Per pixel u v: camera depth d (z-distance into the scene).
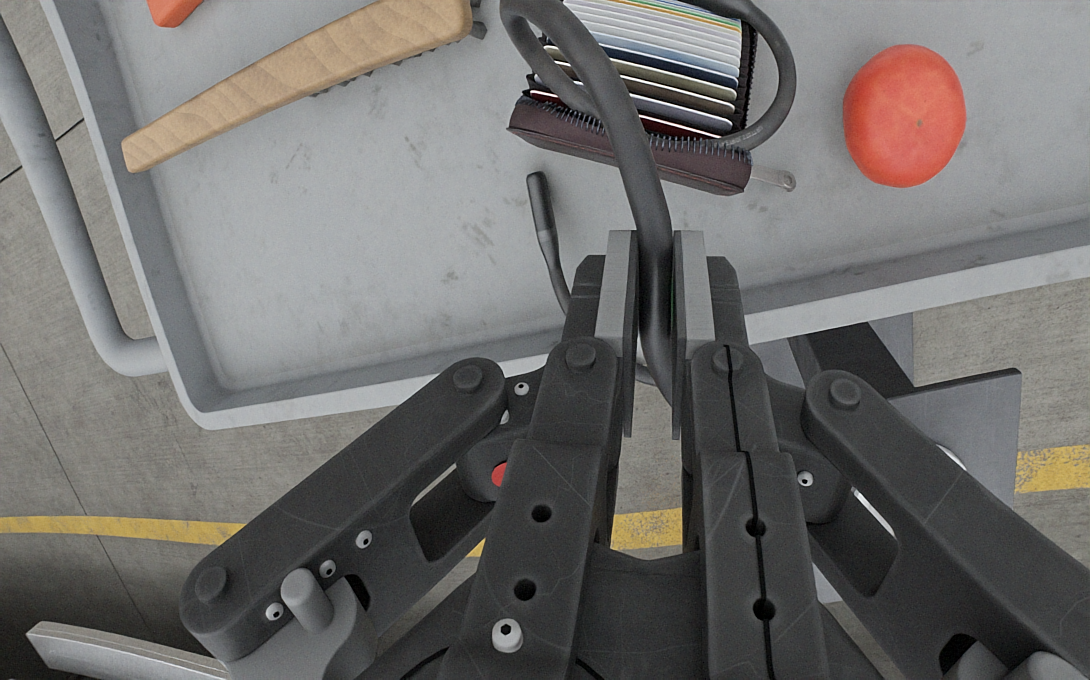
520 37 0.167
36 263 1.760
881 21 0.231
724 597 0.051
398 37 0.258
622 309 0.099
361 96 0.320
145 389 1.755
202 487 1.820
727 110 0.207
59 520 2.392
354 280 0.363
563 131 0.202
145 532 2.099
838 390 0.073
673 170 0.200
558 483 0.065
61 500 2.310
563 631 0.051
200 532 1.928
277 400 0.368
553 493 0.064
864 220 0.262
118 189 0.357
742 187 0.200
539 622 0.052
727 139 0.195
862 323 0.716
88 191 1.544
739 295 0.104
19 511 2.526
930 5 0.221
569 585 0.055
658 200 0.110
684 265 0.107
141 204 0.376
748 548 0.055
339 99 0.325
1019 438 0.980
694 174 0.197
